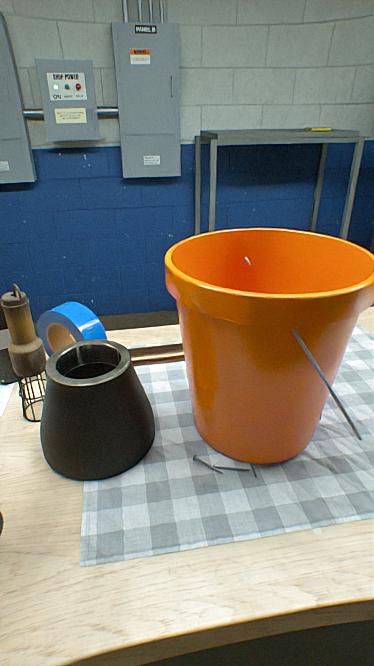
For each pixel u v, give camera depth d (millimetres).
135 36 2168
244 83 2460
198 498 506
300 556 438
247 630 394
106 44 2253
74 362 579
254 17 2310
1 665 366
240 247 613
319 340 429
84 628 382
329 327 423
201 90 2442
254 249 615
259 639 495
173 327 910
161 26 2171
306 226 2990
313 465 550
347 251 534
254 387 465
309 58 2452
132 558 439
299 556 438
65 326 697
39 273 2833
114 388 509
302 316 393
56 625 385
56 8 2156
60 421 512
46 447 540
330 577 418
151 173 2531
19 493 518
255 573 423
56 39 2209
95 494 514
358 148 2296
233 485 523
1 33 2089
